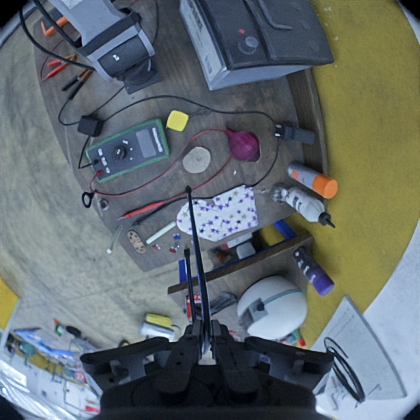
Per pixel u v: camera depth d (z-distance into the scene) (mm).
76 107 260
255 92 327
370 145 215
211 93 316
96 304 1852
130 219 422
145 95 292
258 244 1762
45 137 855
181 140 356
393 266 219
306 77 254
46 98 217
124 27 103
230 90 318
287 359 62
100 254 1473
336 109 256
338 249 442
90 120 257
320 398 820
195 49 255
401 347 140
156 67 259
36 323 2112
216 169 403
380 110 155
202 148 354
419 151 111
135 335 2425
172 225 440
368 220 286
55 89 216
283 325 473
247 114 351
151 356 3165
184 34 233
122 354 60
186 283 614
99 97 267
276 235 1091
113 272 1610
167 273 1733
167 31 222
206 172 402
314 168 397
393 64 76
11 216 1016
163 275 1739
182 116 313
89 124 260
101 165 306
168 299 1965
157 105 308
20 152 806
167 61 262
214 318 744
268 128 374
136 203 405
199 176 404
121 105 290
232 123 356
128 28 108
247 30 136
